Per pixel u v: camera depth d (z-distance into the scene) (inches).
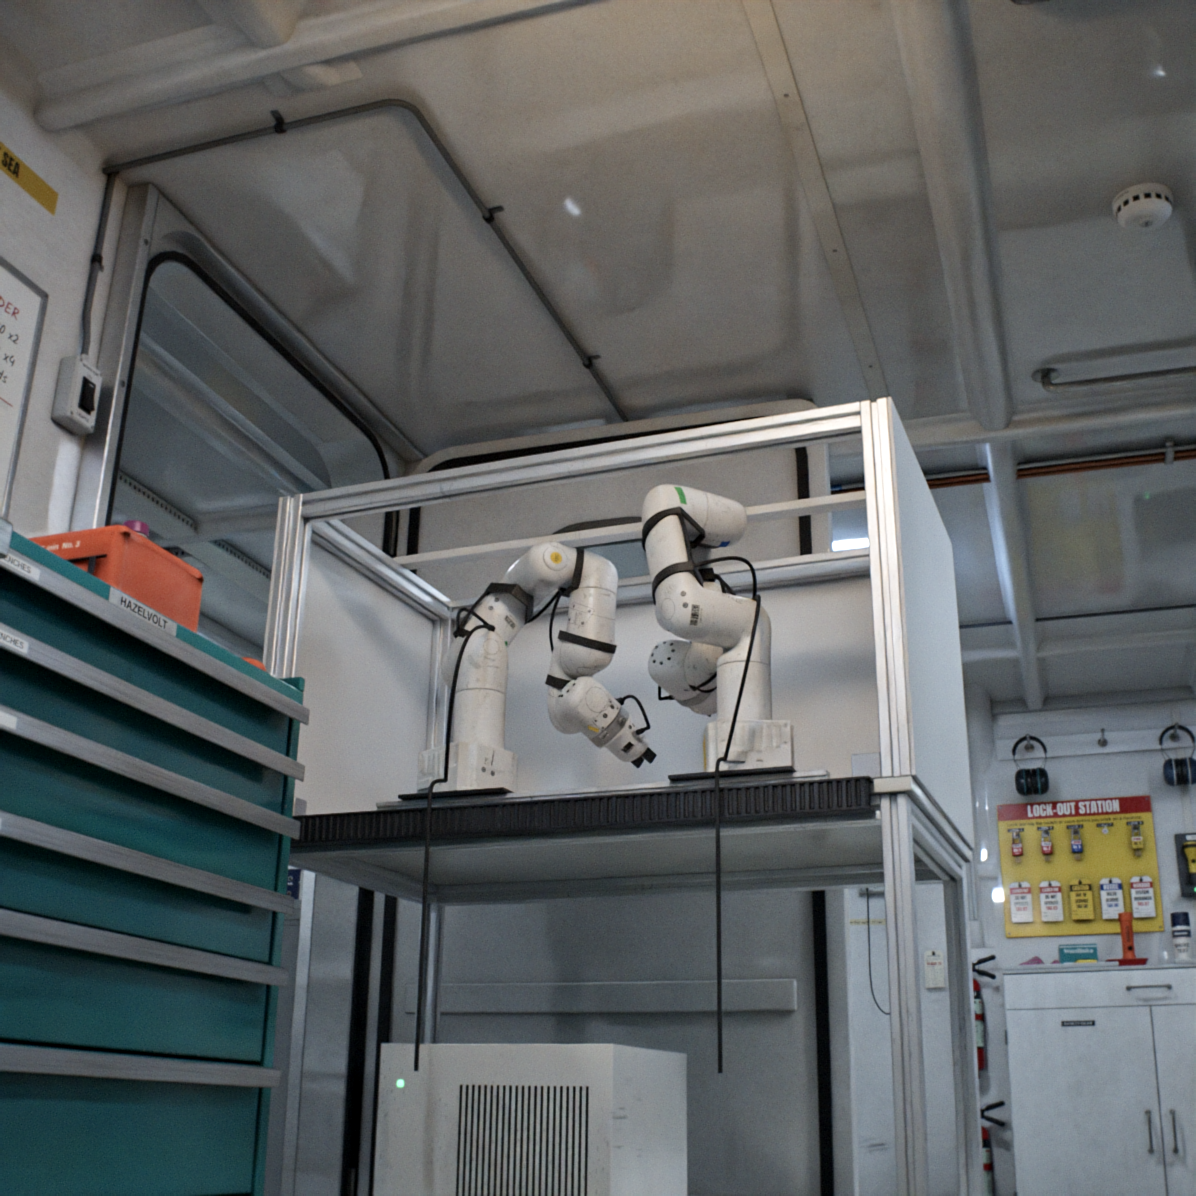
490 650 87.47
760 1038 104.32
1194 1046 175.10
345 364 119.08
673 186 95.52
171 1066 59.97
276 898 69.70
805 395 123.08
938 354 115.97
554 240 101.74
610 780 104.92
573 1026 109.15
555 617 111.35
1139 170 92.40
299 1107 112.61
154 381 119.66
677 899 110.02
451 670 89.97
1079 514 146.01
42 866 55.55
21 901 54.15
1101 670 196.59
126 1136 58.50
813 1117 101.15
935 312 109.90
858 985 204.91
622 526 100.24
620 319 111.82
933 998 200.90
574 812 78.04
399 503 92.38
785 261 103.76
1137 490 140.15
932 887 206.24
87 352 88.62
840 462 135.51
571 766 106.50
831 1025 103.01
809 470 119.00
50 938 53.60
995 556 157.30
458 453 131.01
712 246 102.14
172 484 142.36
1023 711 209.62
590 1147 76.39
